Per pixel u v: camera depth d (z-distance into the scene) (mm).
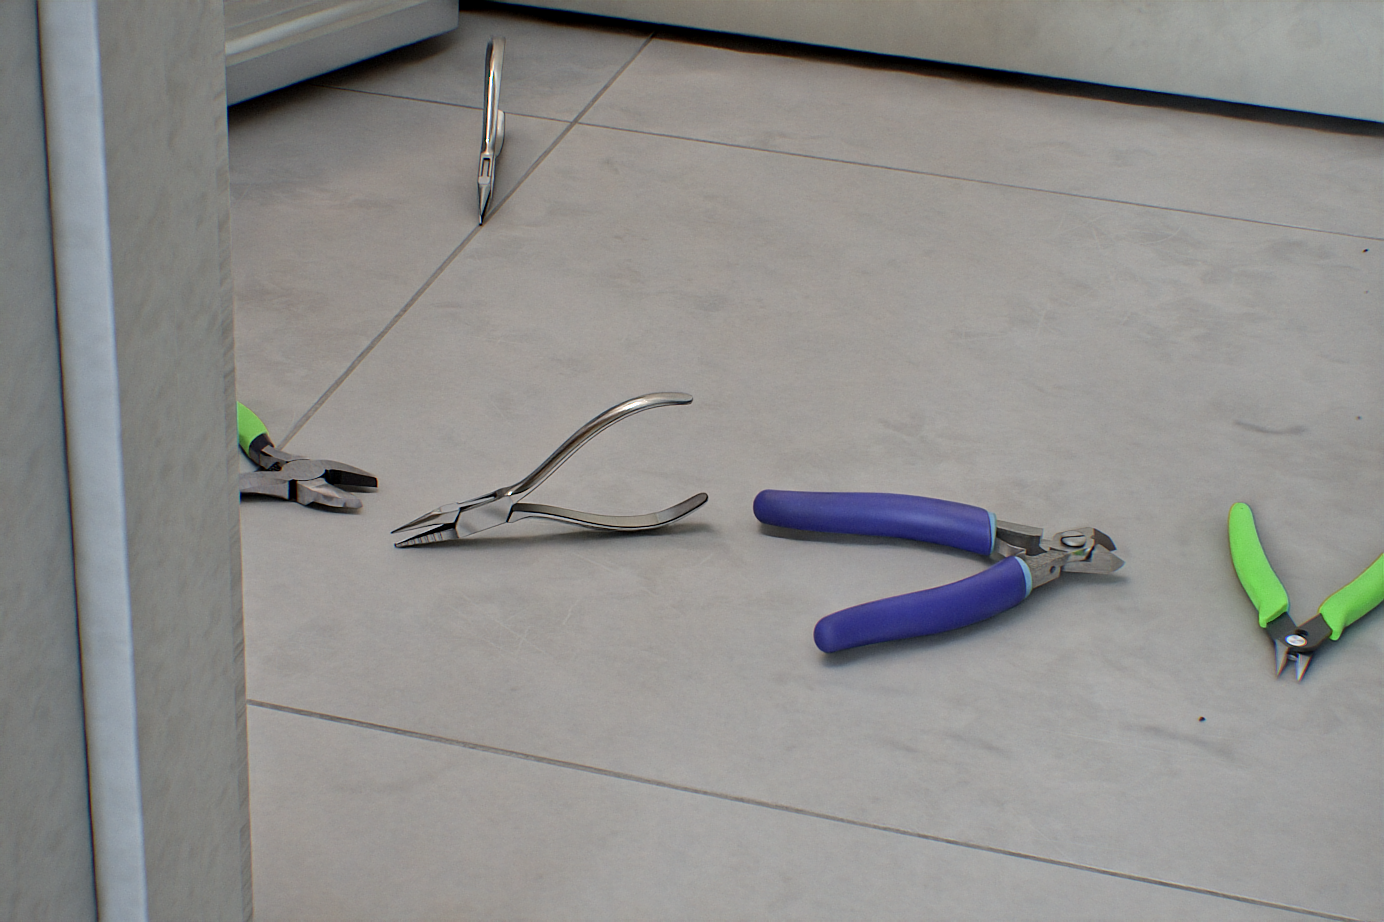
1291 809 971
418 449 1179
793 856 932
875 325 1311
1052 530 1142
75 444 544
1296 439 1226
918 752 992
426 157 1473
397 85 1567
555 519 1111
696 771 974
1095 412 1240
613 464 1175
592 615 1065
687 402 1098
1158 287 1366
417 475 1158
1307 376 1284
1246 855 945
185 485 608
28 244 516
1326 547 1140
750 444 1197
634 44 1647
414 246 1368
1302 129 1572
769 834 943
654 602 1076
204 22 576
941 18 1600
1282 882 932
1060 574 1110
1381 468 1205
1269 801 974
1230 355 1300
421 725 992
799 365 1269
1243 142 1549
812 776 975
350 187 1431
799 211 1431
